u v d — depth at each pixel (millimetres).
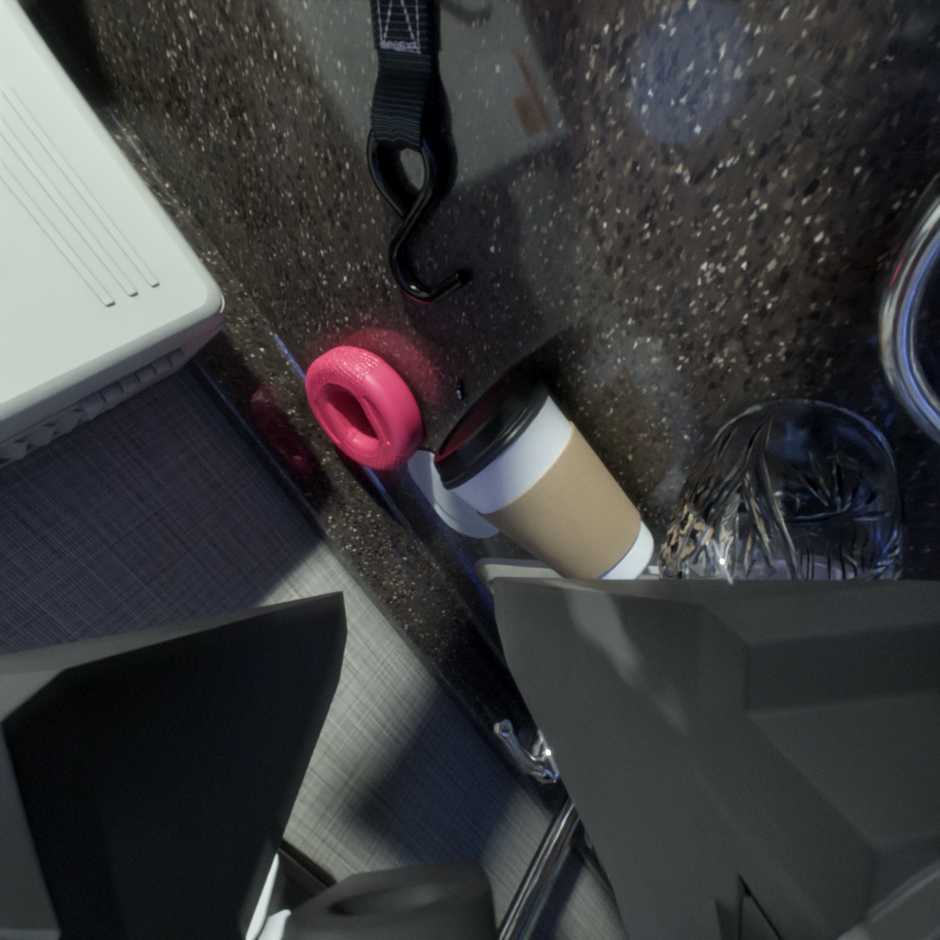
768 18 127
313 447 362
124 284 201
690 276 175
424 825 418
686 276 175
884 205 136
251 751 64
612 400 225
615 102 156
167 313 212
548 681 79
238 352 331
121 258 202
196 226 318
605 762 62
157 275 210
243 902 60
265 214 278
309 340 329
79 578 278
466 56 171
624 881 60
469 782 455
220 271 328
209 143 268
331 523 366
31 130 185
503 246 208
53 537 272
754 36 130
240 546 339
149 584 301
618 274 188
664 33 140
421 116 183
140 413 306
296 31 201
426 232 225
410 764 414
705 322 181
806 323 164
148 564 302
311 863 350
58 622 270
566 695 72
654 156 159
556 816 381
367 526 386
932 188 129
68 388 188
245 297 336
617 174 168
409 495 380
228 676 60
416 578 413
